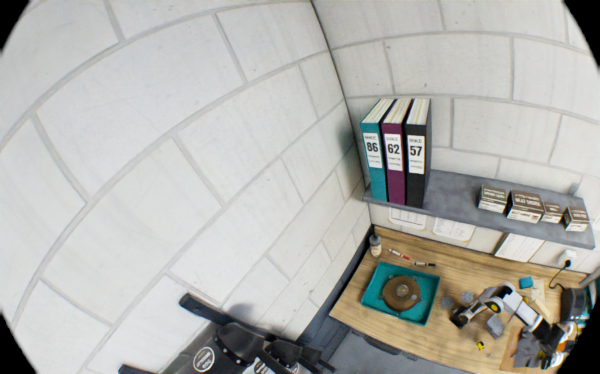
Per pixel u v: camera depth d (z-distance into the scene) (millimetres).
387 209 993
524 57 213
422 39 399
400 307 751
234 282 466
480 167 515
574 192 221
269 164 503
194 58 306
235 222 448
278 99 483
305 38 510
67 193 177
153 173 296
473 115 438
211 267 411
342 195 820
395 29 426
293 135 545
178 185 336
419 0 319
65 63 129
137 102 251
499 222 382
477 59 327
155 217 308
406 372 944
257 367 445
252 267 511
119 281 251
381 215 1057
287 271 625
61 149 161
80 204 197
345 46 566
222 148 395
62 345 110
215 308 419
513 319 402
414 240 975
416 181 506
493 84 334
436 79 454
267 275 555
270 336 584
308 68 544
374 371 1063
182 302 342
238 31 355
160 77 270
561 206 251
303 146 584
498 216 396
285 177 549
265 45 417
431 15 331
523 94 275
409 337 643
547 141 270
